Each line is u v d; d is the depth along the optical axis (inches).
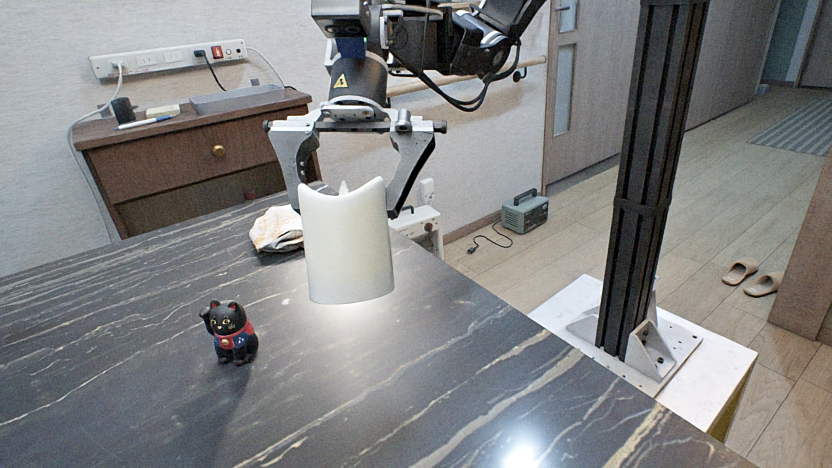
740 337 57.54
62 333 21.62
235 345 18.48
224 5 48.61
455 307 21.46
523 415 15.82
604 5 95.15
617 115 113.02
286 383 17.88
